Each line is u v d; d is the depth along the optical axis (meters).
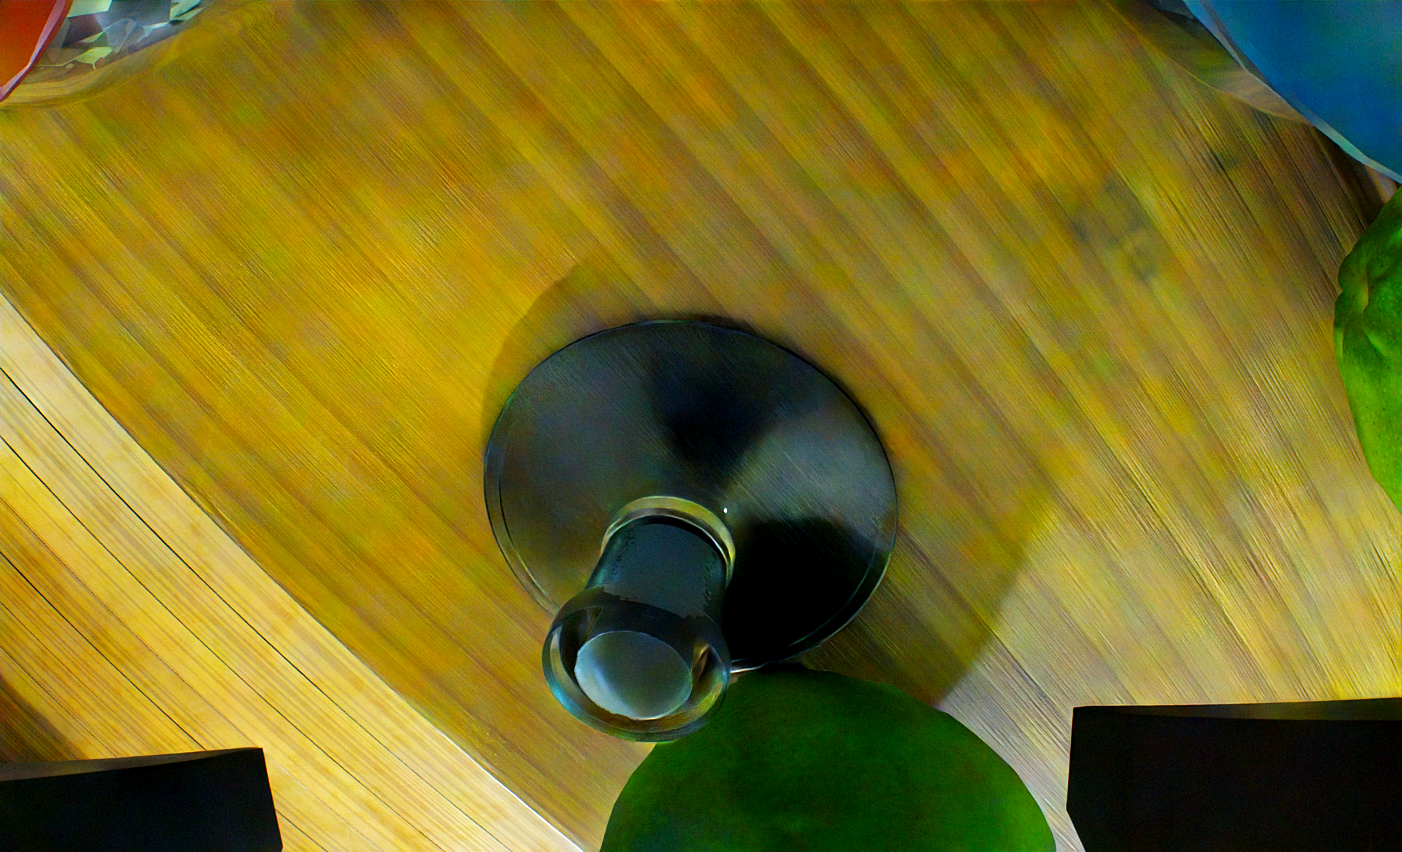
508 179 0.160
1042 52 0.141
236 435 0.188
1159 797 0.078
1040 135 0.146
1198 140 0.143
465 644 0.202
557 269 0.165
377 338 0.175
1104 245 0.152
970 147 0.148
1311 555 0.171
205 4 0.123
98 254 0.174
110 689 1.350
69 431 1.149
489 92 0.154
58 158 0.166
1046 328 0.159
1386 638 0.176
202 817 0.080
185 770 0.078
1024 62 0.142
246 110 0.159
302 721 1.308
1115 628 0.182
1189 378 0.159
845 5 0.142
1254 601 0.176
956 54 0.143
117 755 1.420
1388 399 0.118
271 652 1.258
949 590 0.183
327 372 0.179
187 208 0.168
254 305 0.175
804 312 0.163
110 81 0.159
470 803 1.333
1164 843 0.077
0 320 1.091
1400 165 0.060
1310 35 0.057
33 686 1.383
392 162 0.160
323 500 0.191
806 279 0.161
